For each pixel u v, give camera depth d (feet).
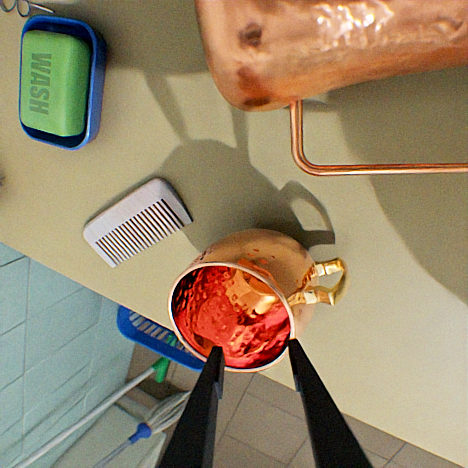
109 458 4.388
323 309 1.092
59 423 4.359
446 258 0.924
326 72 0.635
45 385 3.682
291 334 0.770
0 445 3.384
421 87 0.819
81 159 1.214
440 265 0.935
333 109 0.901
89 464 4.830
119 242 1.253
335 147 0.930
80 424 3.963
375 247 0.979
